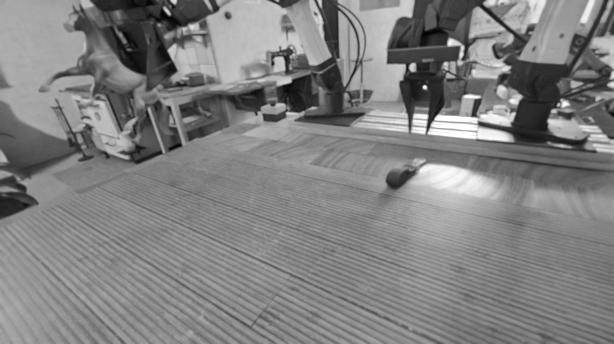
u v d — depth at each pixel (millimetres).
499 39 3868
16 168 1687
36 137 3153
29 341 301
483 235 392
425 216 441
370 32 4203
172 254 408
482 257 356
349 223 440
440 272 340
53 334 307
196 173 657
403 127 724
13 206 1669
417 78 525
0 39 2794
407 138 708
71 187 2542
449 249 373
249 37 2663
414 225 424
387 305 305
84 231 479
